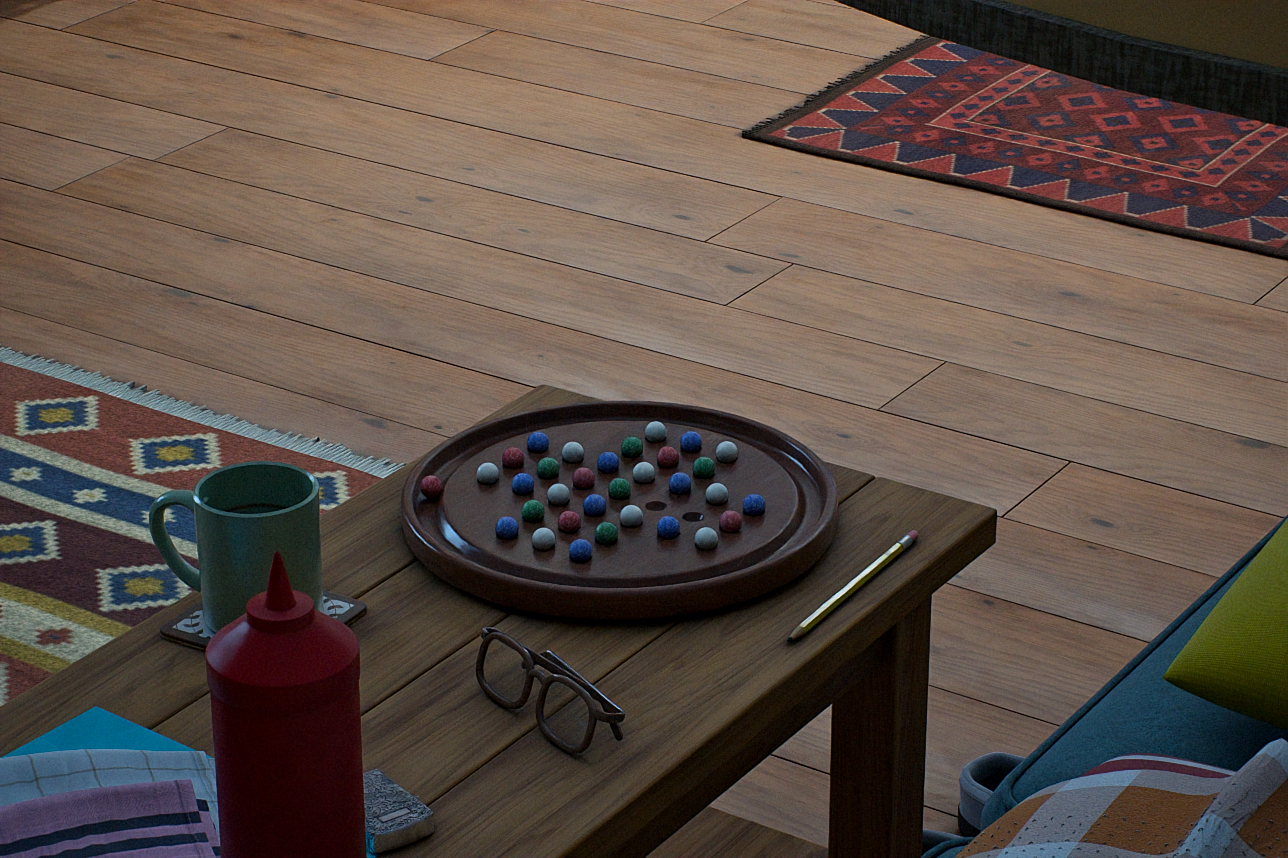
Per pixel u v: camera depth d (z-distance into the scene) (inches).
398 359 138.38
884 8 15.85
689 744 75.99
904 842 90.15
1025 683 112.59
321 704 64.54
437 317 142.54
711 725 76.79
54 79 172.37
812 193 156.31
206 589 80.13
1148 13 14.80
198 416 132.59
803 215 153.63
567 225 152.61
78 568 120.39
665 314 142.74
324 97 169.57
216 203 155.46
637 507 84.51
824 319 142.16
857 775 89.09
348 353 139.00
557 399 93.87
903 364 137.65
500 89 170.55
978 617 116.99
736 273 147.05
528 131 164.57
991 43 15.36
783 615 81.79
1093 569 120.38
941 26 15.56
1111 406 133.62
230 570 79.24
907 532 85.99
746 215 153.72
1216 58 14.56
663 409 91.03
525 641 80.60
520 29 179.84
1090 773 66.85
